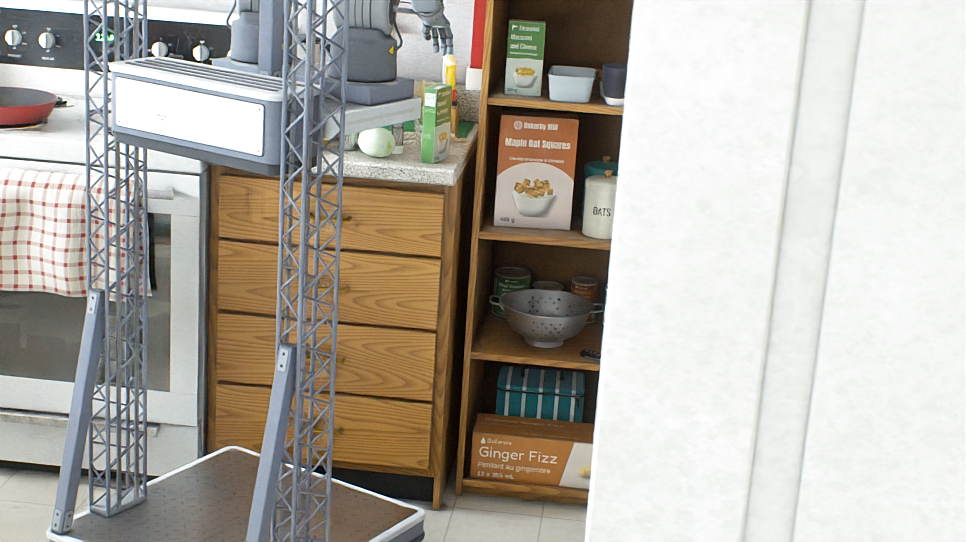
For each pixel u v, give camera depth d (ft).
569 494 13.144
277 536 10.235
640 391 2.219
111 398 12.668
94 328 10.646
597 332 13.596
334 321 10.046
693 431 2.221
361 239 12.199
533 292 13.545
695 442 2.225
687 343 2.187
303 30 13.796
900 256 2.102
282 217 9.618
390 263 12.228
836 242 2.112
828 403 2.177
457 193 12.130
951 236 2.082
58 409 12.750
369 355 12.468
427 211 12.074
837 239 2.111
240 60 10.854
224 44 13.665
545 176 12.685
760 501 2.246
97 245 12.044
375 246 12.203
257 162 9.618
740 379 2.187
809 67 2.065
